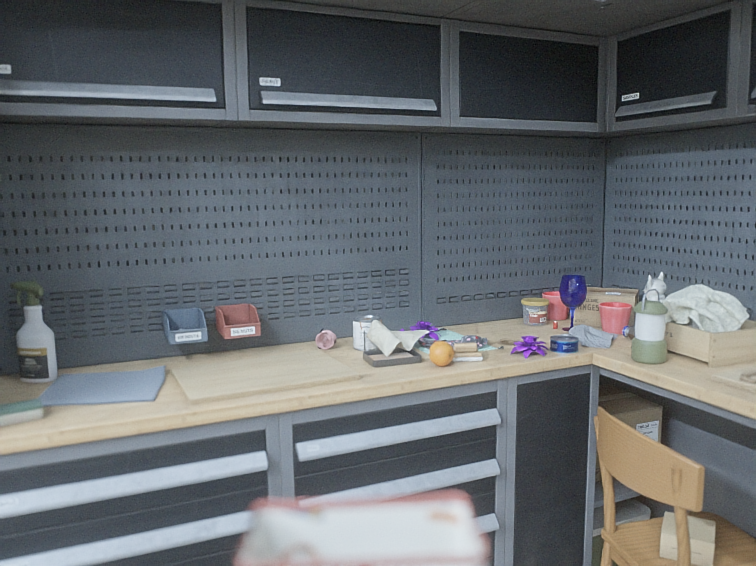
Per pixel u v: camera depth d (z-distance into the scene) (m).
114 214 1.850
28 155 1.742
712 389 1.575
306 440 1.614
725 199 2.087
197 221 1.947
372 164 2.157
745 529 2.164
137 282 1.897
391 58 1.933
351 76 1.889
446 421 1.762
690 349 1.835
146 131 1.858
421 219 2.261
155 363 1.892
